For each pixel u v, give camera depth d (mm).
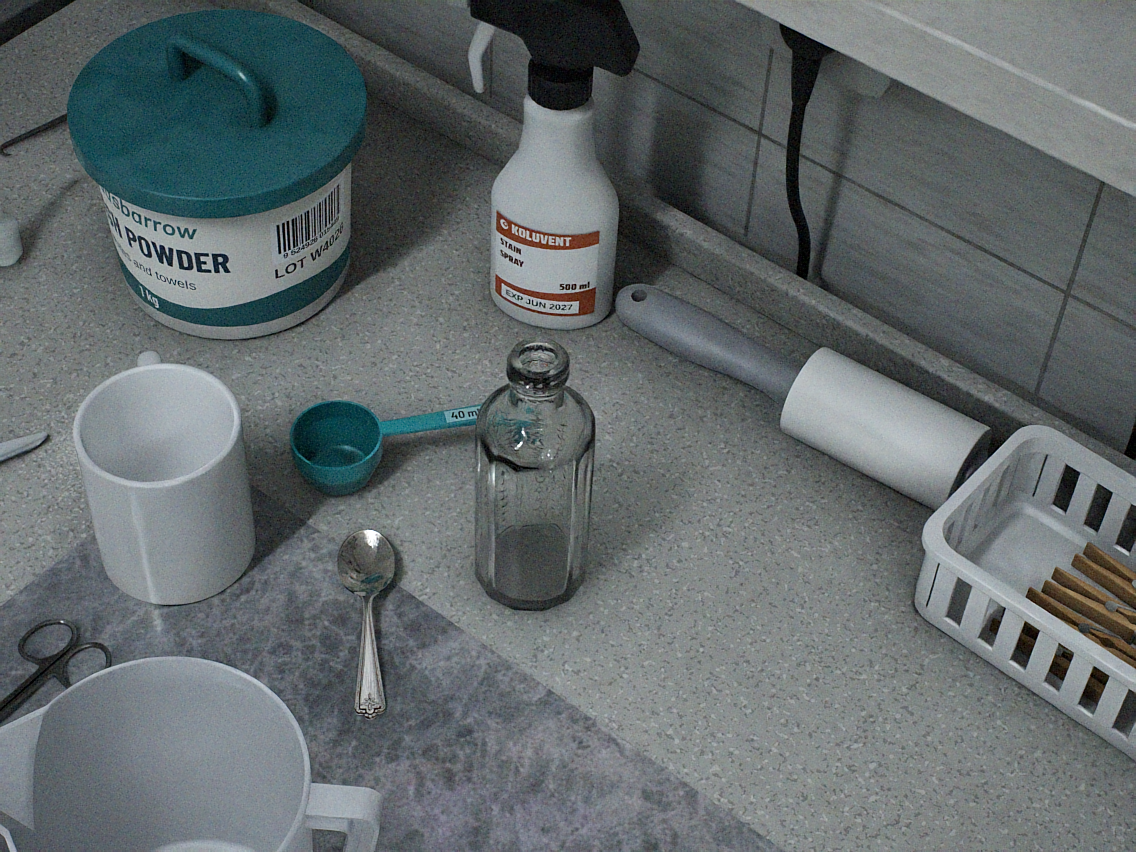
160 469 1031
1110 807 940
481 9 997
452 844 913
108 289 1146
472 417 1049
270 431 1078
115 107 1066
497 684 973
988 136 1028
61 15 1314
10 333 1120
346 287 1154
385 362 1115
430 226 1191
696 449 1080
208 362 1110
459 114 1222
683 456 1077
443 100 1225
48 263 1158
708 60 1127
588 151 1054
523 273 1107
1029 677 974
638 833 920
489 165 1230
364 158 1230
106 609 994
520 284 1114
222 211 1028
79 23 1309
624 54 996
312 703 961
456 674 976
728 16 1096
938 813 934
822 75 1077
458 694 968
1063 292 1058
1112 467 1002
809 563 1031
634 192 1173
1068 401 1103
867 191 1107
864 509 1056
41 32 1302
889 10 621
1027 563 1032
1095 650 927
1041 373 1103
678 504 1054
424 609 1001
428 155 1234
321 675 972
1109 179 604
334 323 1134
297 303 1115
